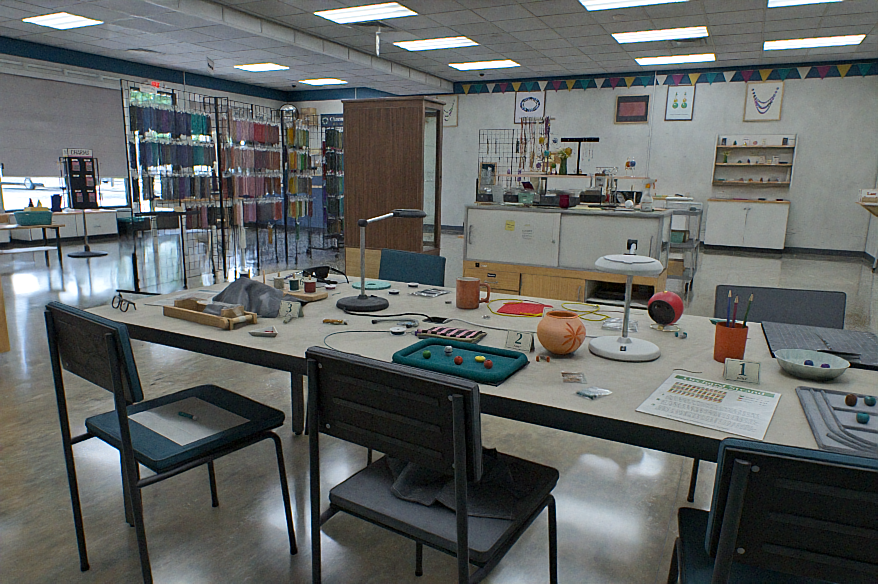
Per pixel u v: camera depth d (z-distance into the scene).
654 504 2.195
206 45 8.170
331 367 1.193
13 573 1.752
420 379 1.075
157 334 1.653
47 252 7.835
